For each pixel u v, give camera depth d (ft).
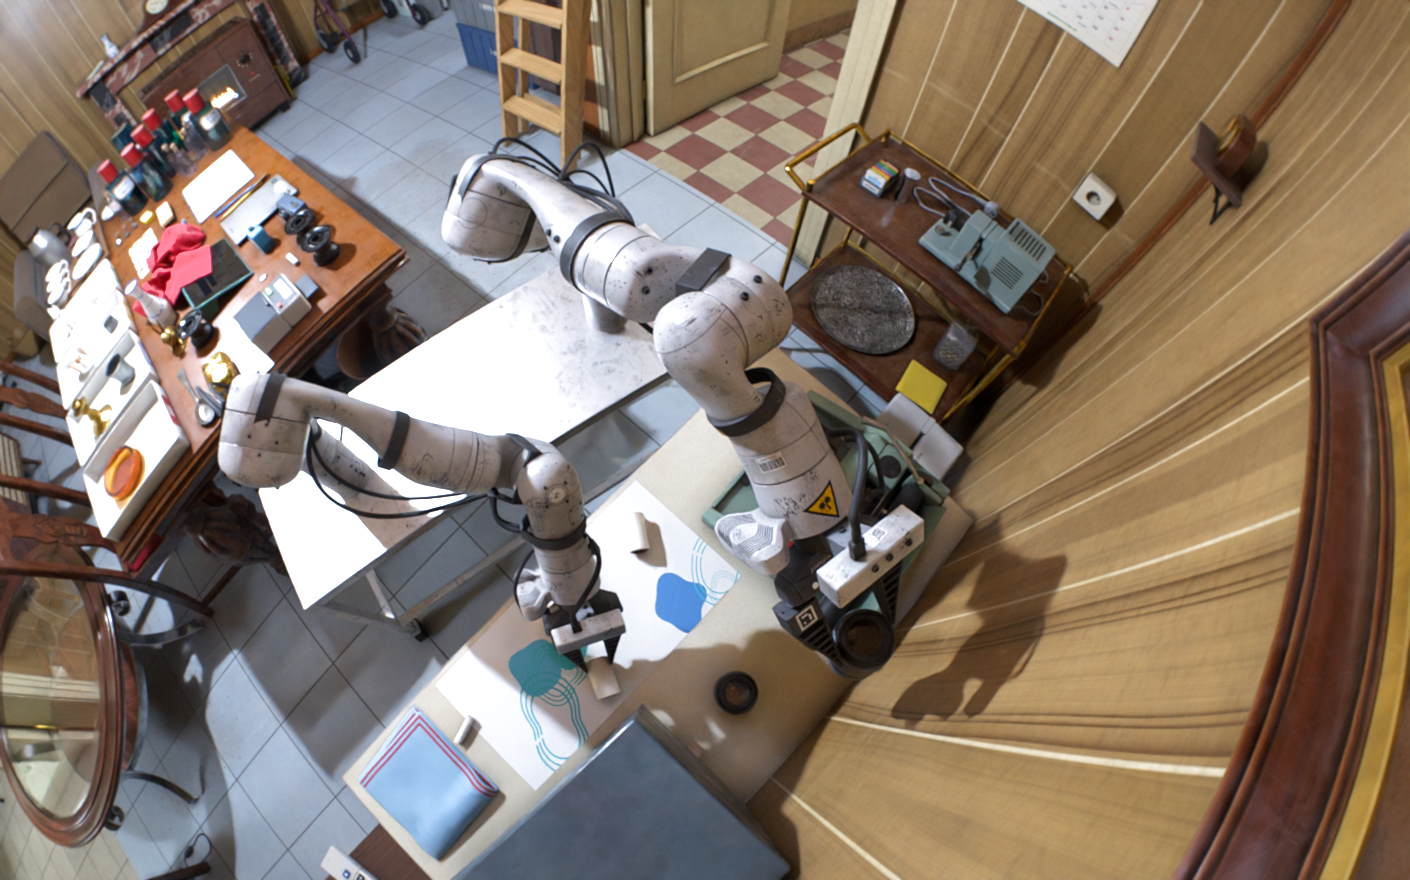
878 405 5.895
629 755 1.677
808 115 7.092
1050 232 3.603
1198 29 1.238
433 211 6.631
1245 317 1.135
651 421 5.850
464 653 2.937
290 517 3.485
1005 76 2.761
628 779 1.660
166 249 3.257
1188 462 1.172
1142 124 2.194
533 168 1.604
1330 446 0.483
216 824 4.839
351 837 4.882
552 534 2.176
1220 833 0.381
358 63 7.892
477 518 5.629
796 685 2.891
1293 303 0.840
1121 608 1.130
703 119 7.022
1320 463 0.489
